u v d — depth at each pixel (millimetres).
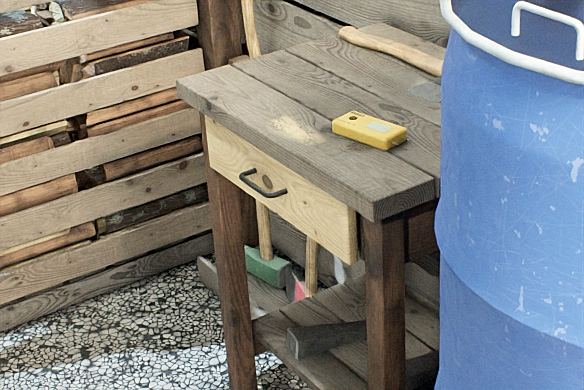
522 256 1145
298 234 2923
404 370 1800
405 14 2210
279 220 2994
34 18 2656
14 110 2600
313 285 2695
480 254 1209
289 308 2377
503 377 1242
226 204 2135
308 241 2649
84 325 2894
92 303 2986
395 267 1692
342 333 2243
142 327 2870
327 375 2161
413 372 2098
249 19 2590
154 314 2921
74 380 2684
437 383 1517
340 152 1729
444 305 1363
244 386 2352
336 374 2162
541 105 1063
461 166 1205
